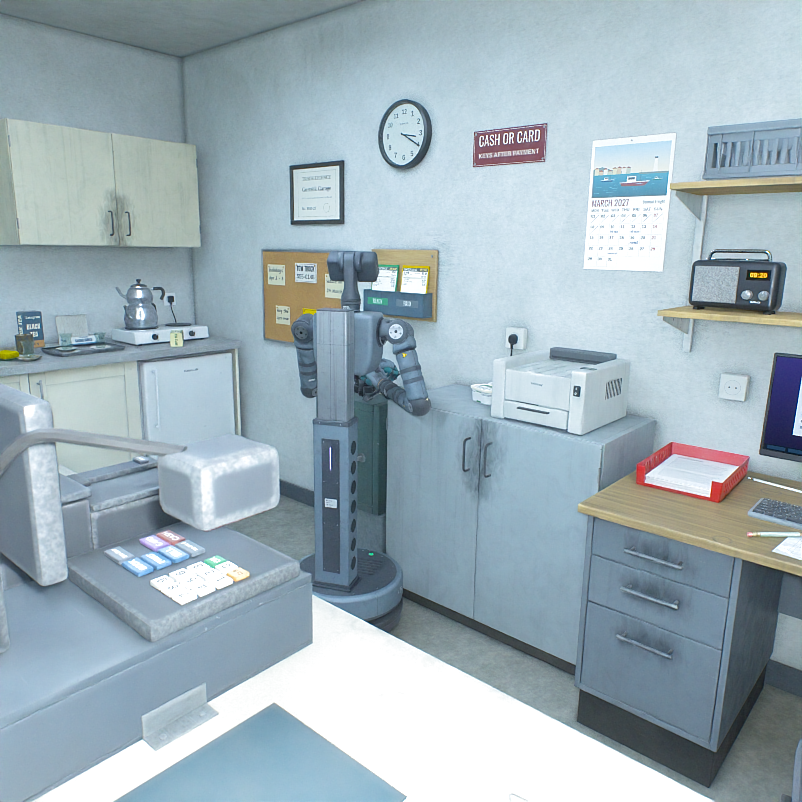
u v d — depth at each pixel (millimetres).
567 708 2174
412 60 2908
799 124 1773
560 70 2477
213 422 3870
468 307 2912
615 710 2015
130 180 3588
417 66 2896
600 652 1997
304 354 2536
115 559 872
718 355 2265
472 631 2603
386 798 662
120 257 3917
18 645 730
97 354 3350
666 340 2372
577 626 2267
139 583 821
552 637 2341
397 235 3115
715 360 2274
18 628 762
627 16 2292
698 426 2345
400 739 745
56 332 3711
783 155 1814
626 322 2458
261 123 3625
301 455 3836
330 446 2357
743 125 1855
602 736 2051
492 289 2817
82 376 3277
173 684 758
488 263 2811
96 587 813
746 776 1903
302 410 3768
